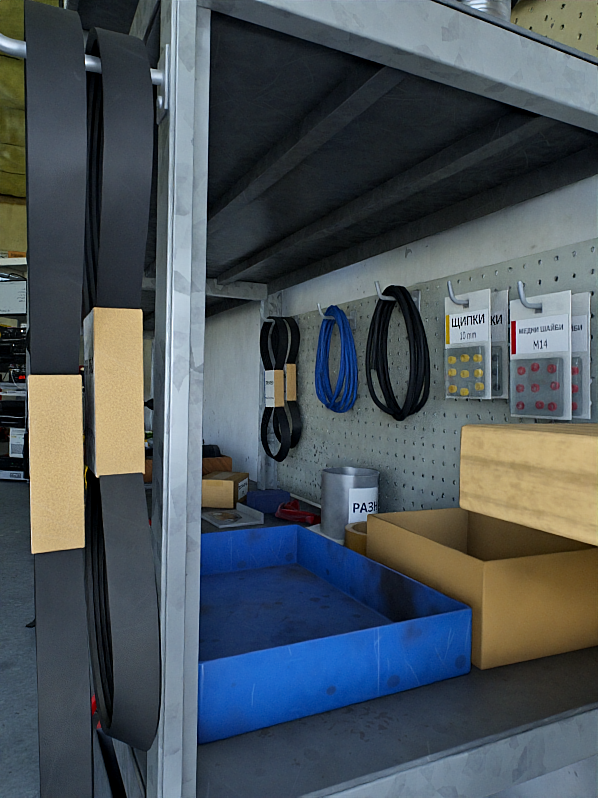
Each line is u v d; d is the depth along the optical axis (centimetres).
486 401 80.7
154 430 34.0
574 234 77.7
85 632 26.4
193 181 34.9
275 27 36.6
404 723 44.5
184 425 32.2
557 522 22.2
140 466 29.6
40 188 22.8
